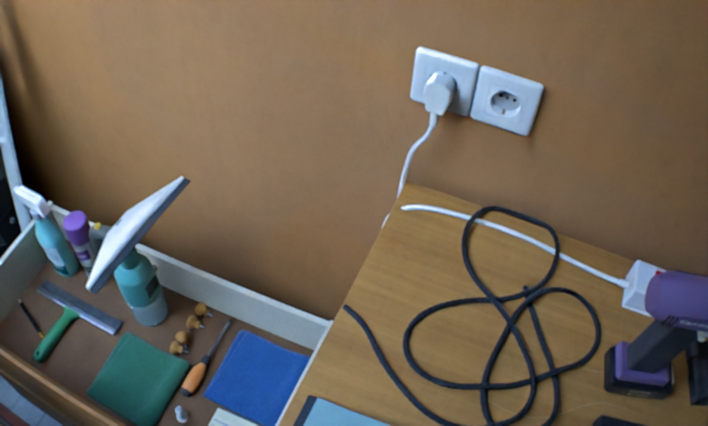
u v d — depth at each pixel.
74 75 1.071
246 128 0.976
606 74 0.635
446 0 0.661
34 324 1.165
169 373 1.110
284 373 1.133
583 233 0.828
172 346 1.139
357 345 0.687
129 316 1.210
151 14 0.870
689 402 0.631
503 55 0.682
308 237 1.127
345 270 1.155
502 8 0.637
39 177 1.475
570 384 0.655
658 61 0.589
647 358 0.590
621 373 0.617
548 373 0.652
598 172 0.741
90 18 0.932
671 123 0.635
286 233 1.148
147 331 1.189
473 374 0.665
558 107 0.700
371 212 0.998
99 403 1.071
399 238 0.794
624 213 0.767
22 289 1.223
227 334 1.197
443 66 0.722
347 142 0.903
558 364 0.673
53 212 1.258
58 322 1.161
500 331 0.704
